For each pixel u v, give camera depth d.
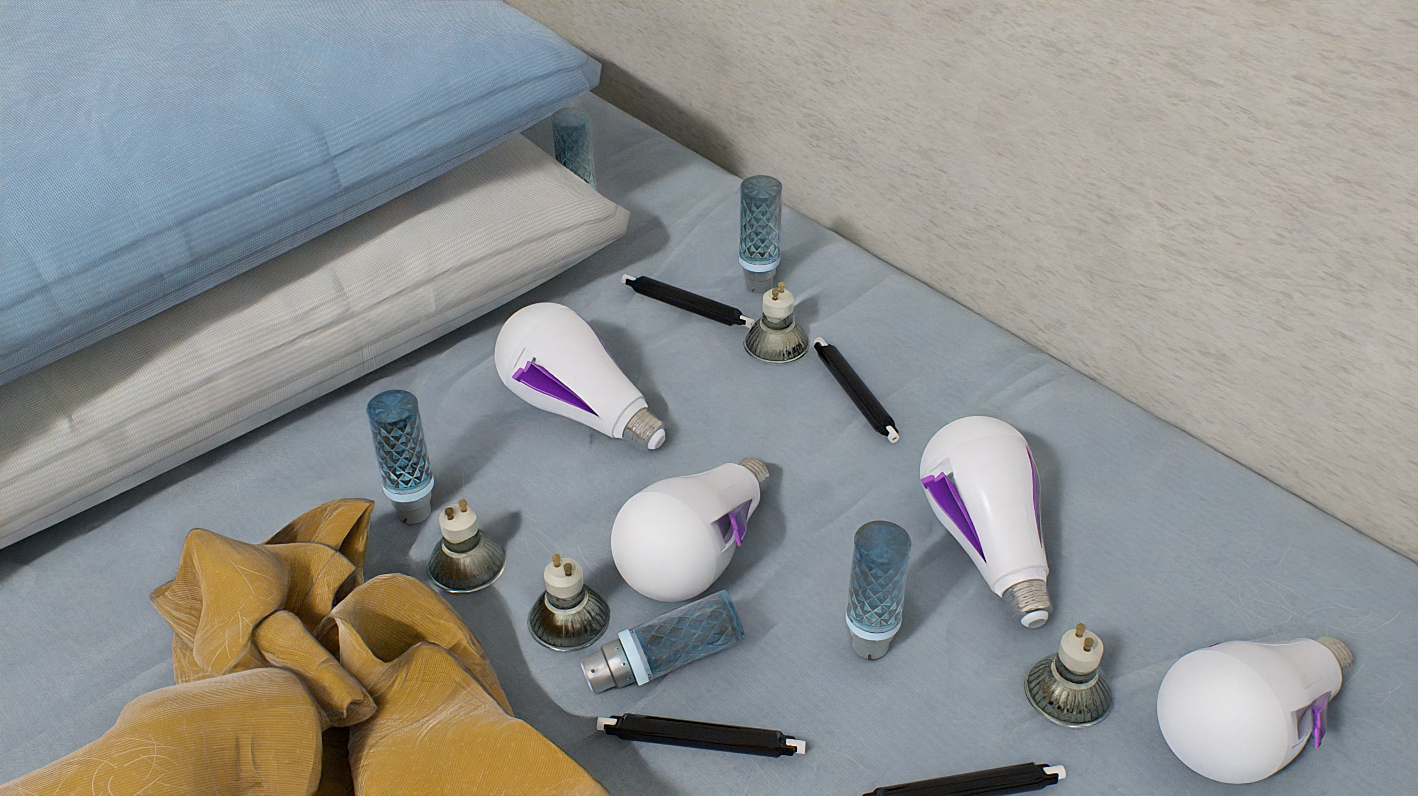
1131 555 0.850
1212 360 0.951
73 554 0.862
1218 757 0.692
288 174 0.839
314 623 0.762
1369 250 0.823
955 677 0.782
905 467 0.911
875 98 1.081
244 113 0.831
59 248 0.757
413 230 0.941
